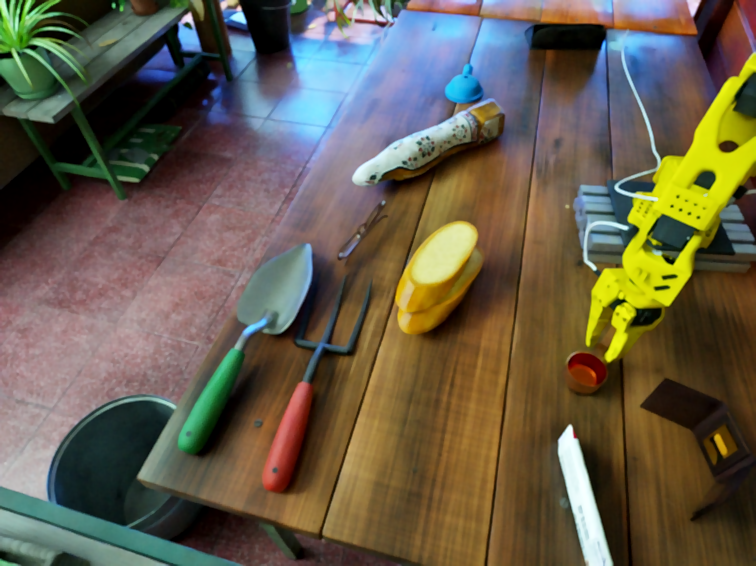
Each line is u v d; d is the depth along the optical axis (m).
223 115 2.309
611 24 1.143
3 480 1.250
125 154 2.028
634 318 0.507
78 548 0.436
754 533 0.461
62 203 1.933
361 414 0.546
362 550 0.473
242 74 2.554
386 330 0.617
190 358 1.468
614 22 1.151
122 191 1.914
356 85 2.457
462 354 0.592
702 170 0.460
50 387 1.417
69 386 1.419
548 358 0.586
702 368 0.573
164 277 1.674
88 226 1.845
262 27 2.571
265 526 0.899
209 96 2.422
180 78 2.318
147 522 0.970
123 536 0.442
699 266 0.661
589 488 0.450
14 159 1.789
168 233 1.811
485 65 1.040
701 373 0.569
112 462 1.163
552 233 0.718
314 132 2.204
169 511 1.009
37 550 0.390
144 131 2.168
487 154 0.843
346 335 0.613
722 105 0.443
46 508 0.458
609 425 0.531
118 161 2.032
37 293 1.642
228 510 0.500
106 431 1.118
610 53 1.061
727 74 1.241
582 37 1.045
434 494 0.490
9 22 1.524
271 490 0.484
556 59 1.049
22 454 1.292
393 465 0.509
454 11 1.209
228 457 0.519
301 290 0.635
